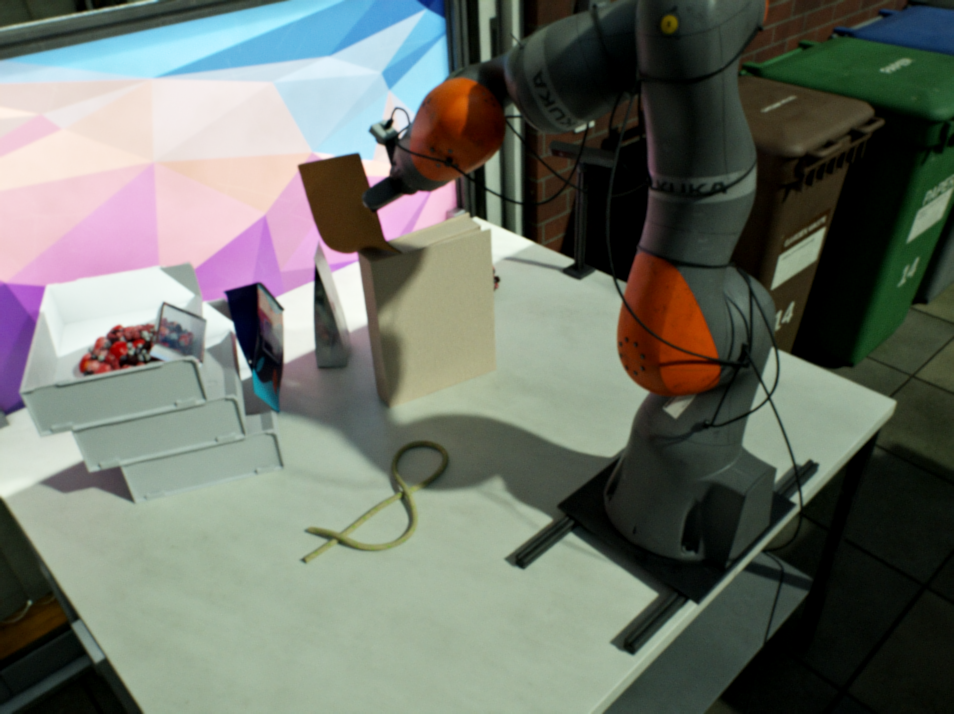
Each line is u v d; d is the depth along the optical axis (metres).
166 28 1.577
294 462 1.522
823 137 2.218
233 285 1.916
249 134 1.788
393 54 1.968
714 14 0.873
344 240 1.475
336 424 1.608
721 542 1.240
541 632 1.203
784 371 1.702
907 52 2.740
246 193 1.842
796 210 2.360
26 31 1.382
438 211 2.286
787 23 3.095
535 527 1.371
